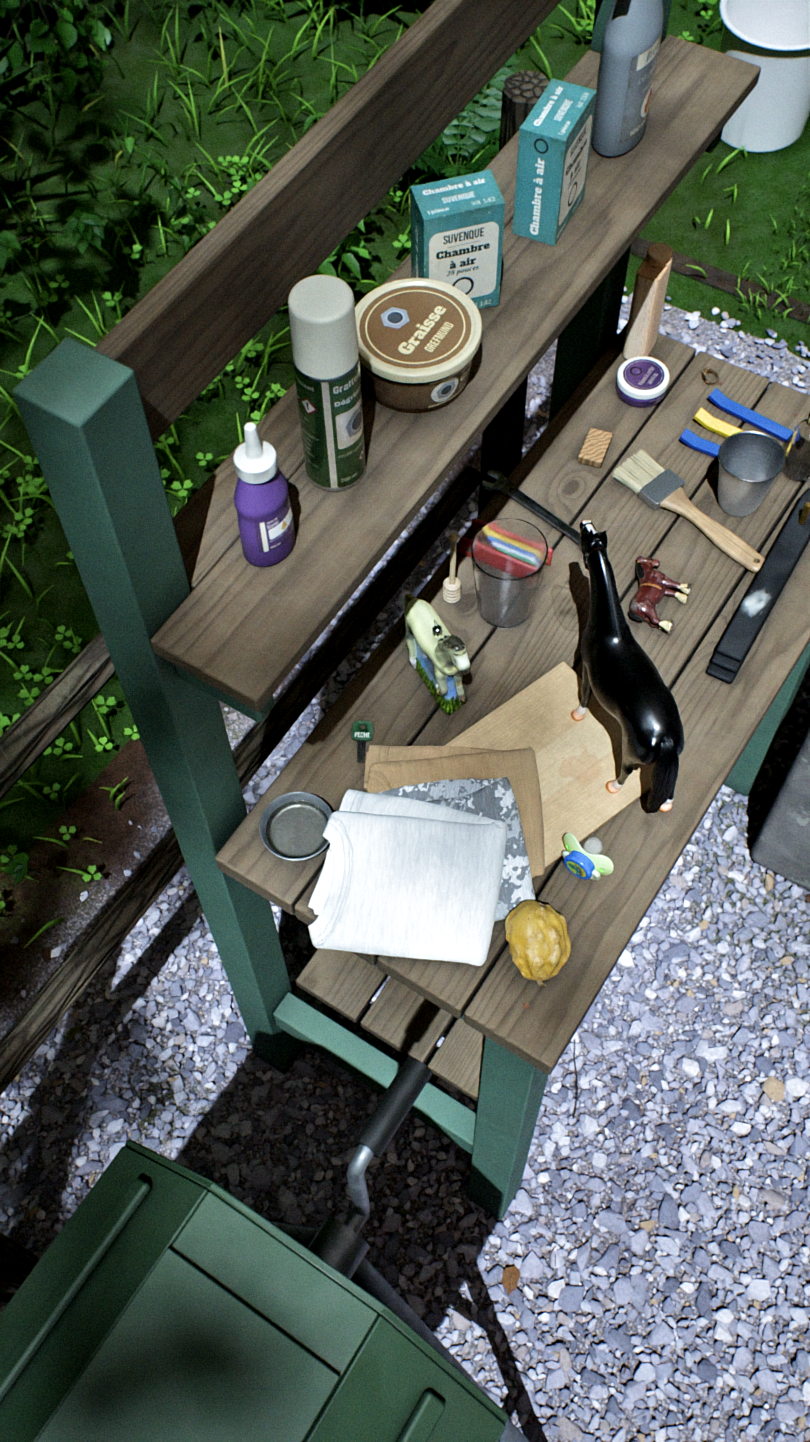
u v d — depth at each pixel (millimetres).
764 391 1721
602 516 1622
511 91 1574
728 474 1552
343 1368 1086
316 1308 1108
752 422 1678
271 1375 1078
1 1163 2088
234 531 1144
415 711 1496
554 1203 2031
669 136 1370
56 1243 1255
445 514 2129
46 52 3158
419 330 1176
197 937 2256
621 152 1353
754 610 1518
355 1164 1206
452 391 1191
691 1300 1970
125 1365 1086
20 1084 2153
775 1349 1937
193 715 1233
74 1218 1265
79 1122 2123
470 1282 1990
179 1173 1207
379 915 1350
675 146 1362
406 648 1538
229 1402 1070
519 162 1243
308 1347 1094
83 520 990
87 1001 2217
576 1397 1907
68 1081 2150
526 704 1490
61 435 908
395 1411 1111
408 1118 2096
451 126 3129
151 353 976
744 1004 2184
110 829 2366
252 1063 2153
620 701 1308
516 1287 1971
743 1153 2071
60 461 938
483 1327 1954
